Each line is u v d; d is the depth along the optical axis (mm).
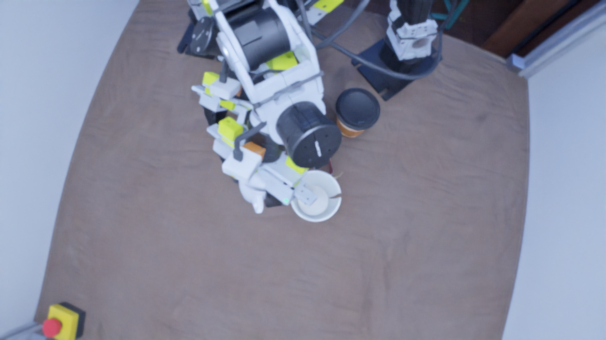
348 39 712
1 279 495
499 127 673
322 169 654
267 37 301
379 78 682
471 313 593
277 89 317
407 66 632
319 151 340
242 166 375
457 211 637
